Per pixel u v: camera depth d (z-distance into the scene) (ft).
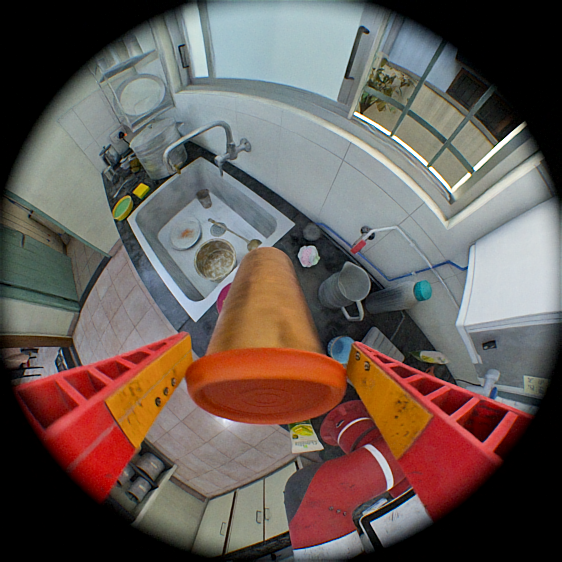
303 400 0.297
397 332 1.799
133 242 1.866
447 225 0.829
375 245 1.574
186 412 3.564
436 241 0.964
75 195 1.845
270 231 2.408
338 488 0.382
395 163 0.920
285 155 1.487
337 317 1.808
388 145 0.843
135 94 0.912
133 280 4.391
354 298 1.611
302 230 1.956
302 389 0.267
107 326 3.896
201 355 1.616
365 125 0.899
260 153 1.691
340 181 1.312
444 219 0.839
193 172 2.351
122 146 2.281
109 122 1.385
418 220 0.995
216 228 2.687
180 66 0.832
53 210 1.345
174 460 2.834
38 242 1.911
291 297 0.386
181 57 0.671
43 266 2.077
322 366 0.220
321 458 3.190
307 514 0.252
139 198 2.052
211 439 3.381
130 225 1.922
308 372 0.205
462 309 0.538
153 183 2.134
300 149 1.305
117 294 4.218
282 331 0.278
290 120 1.078
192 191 2.645
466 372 1.268
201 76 1.106
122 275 4.391
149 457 2.285
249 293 0.376
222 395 0.271
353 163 1.074
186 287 2.035
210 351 0.274
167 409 3.499
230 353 0.210
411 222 1.062
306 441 1.013
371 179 1.073
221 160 1.590
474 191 0.511
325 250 1.990
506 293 0.264
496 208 0.361
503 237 0.346
